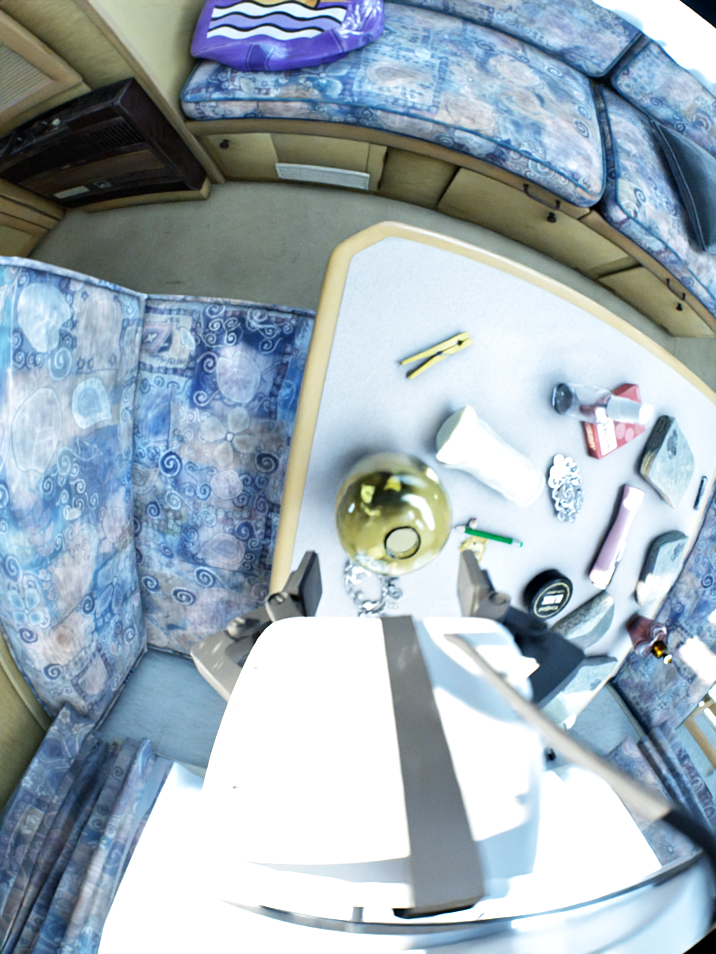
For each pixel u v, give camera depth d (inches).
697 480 12.99
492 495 13.27
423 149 19.34
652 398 11.69
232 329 20.78
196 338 20.82
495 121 13.90
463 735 2.59
